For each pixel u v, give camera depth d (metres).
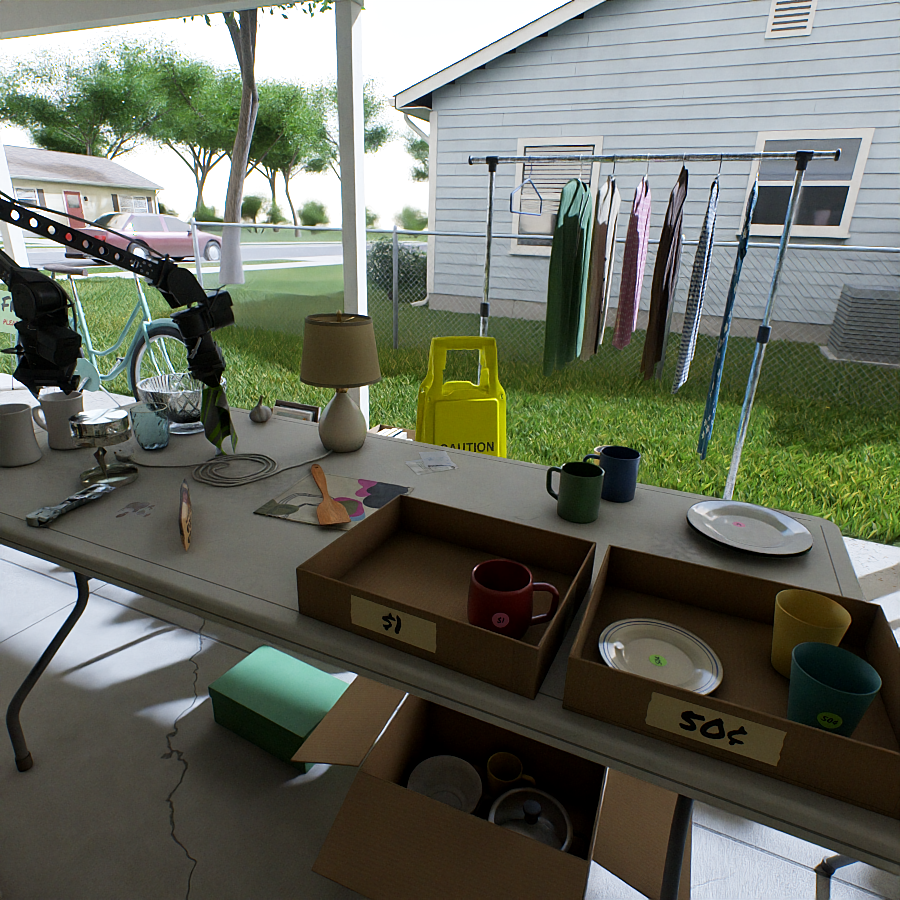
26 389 4.494
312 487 1.232
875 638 0.765
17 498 1.148
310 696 1.522
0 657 1.793
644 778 0.644
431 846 1.022
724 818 1.375
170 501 1.157
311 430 1.578
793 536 1.064
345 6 2.711
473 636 0.709
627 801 1.106
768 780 0.608
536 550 0.955
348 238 3.072
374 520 0.976
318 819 1.339
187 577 0.915
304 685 1.558
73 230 1.061
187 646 1.863
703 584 0.861
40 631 1.909
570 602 0.795
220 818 1.334
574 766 1.362
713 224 2.380
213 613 0.868
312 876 1.223
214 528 1.062
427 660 0.755
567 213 2.204
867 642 0.790
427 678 0.734
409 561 0.967
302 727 1.429
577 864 0.981
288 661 1.640
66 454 1.365
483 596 0.750
